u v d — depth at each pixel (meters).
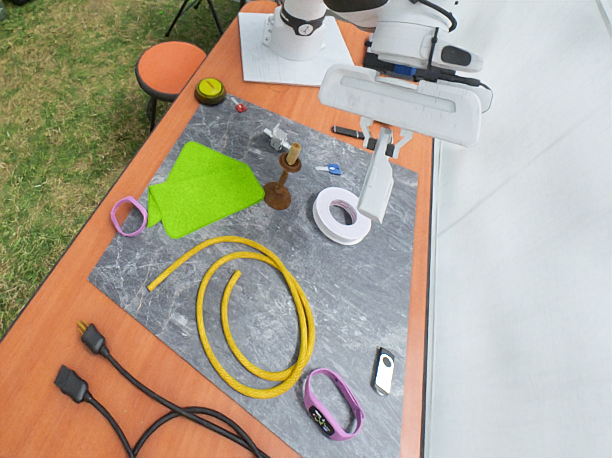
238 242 0.665
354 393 0.508
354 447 0.470
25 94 1.953
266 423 0.489
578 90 0.479
